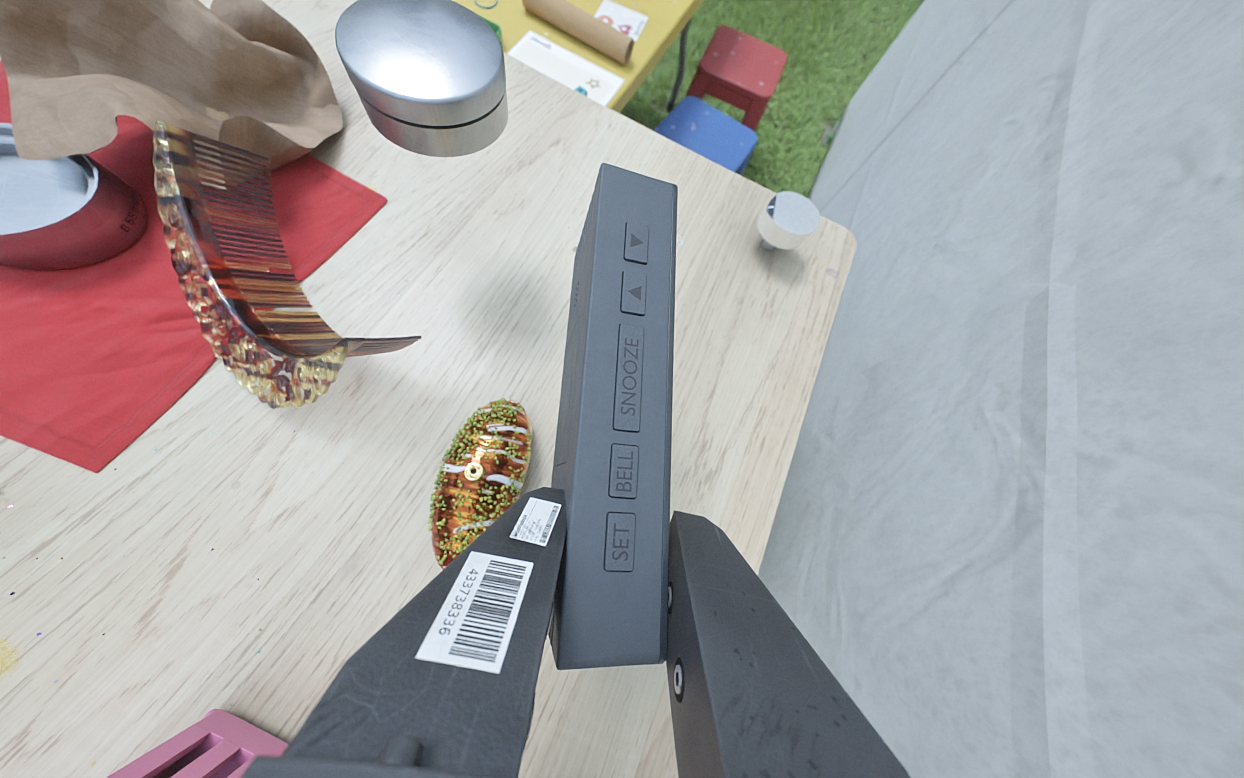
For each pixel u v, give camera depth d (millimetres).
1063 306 301
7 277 228
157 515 200
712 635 84
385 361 244
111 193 233
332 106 296
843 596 344
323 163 287
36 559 189
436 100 160
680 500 241
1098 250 301
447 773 52
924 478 330
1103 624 203
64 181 235
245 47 264
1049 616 220
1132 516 213
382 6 169
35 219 225
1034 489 255
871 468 391
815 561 398
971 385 335
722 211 334
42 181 233
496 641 74
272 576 197
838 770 67
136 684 179
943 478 314
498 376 252
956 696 239
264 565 198
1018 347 315
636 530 107
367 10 167
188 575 193
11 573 187
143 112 224
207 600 191
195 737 158
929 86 792
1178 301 246
